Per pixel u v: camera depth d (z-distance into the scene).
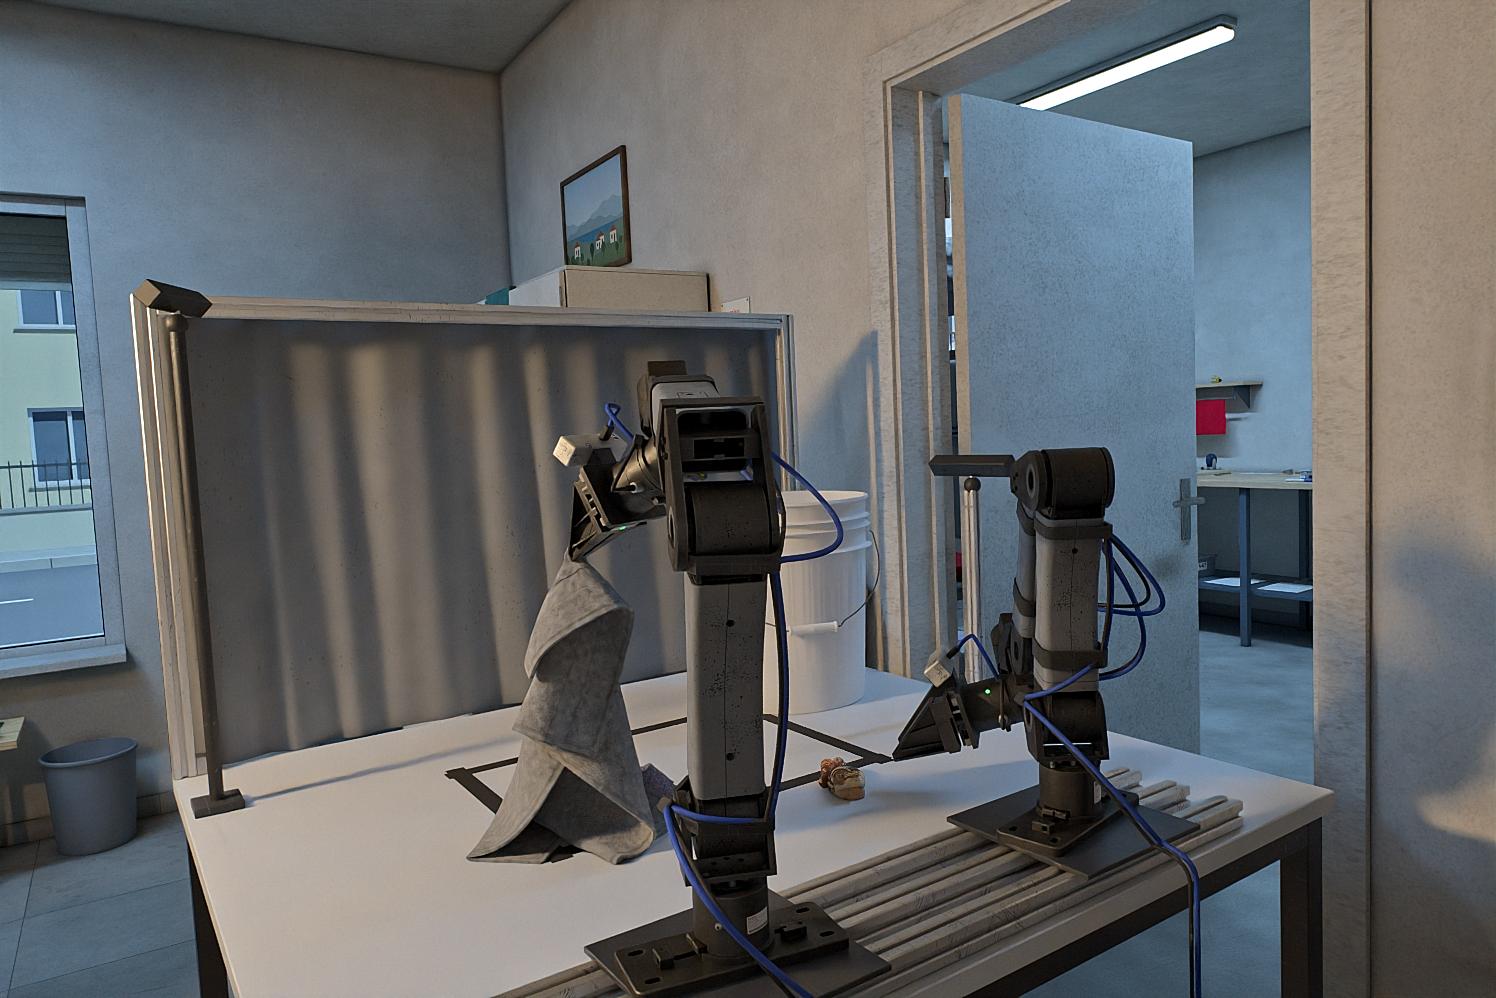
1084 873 0.966
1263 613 5.966
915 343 2.223
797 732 1.567
